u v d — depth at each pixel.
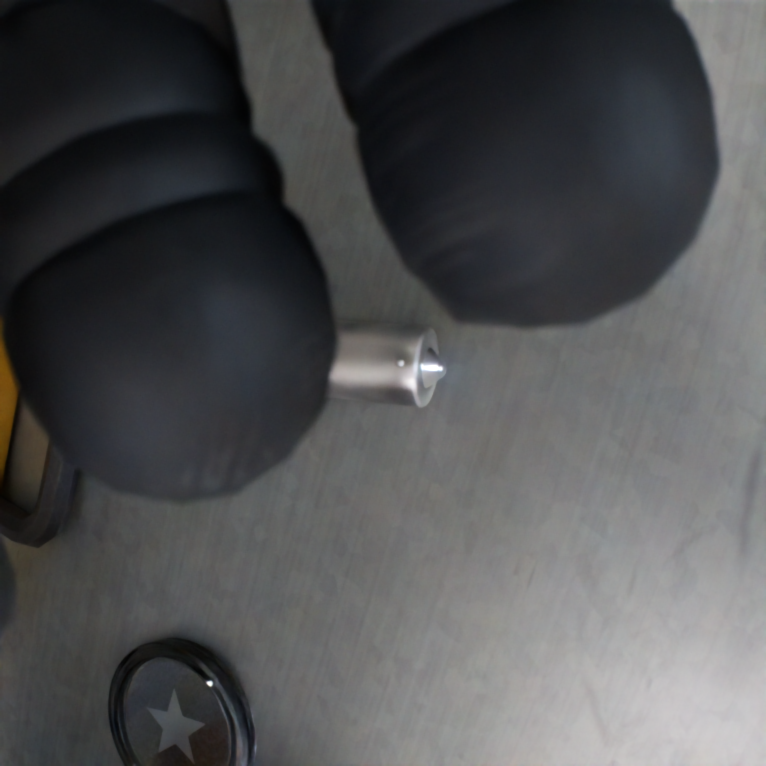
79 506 0.207
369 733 0.160
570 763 0.135
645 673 0.126
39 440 0.214
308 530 0.164
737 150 0.108
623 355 0.123
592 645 0.131
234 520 0.176
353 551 0.158
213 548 0.180
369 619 0.157
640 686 0.126
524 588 0.138
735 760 0.117
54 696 0.221
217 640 0.182
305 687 0.168
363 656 0.159
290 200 0.159
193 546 0.184
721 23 0.106
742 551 0.115
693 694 0.121
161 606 0.192
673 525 0.121
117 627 0.202
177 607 0.189
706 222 0.113
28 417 0.217
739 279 0.111
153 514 0.190
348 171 0.150
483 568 0.142
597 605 0.130
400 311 0.147
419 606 0.150
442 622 0.148
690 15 0.108
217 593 0.181
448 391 0.143
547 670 0.136
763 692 0.114
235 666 0.179
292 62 0.155
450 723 0.148
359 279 0.151
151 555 0.192
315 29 0.151
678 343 0.118
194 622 0.186
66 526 0.211
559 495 0.132
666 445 0.121
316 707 0.167
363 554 0.157
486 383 0.138
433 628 0.149
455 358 0.141
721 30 0.106
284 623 0.170
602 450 0.127
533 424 0.134
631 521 0.125
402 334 0.131
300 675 0.169
